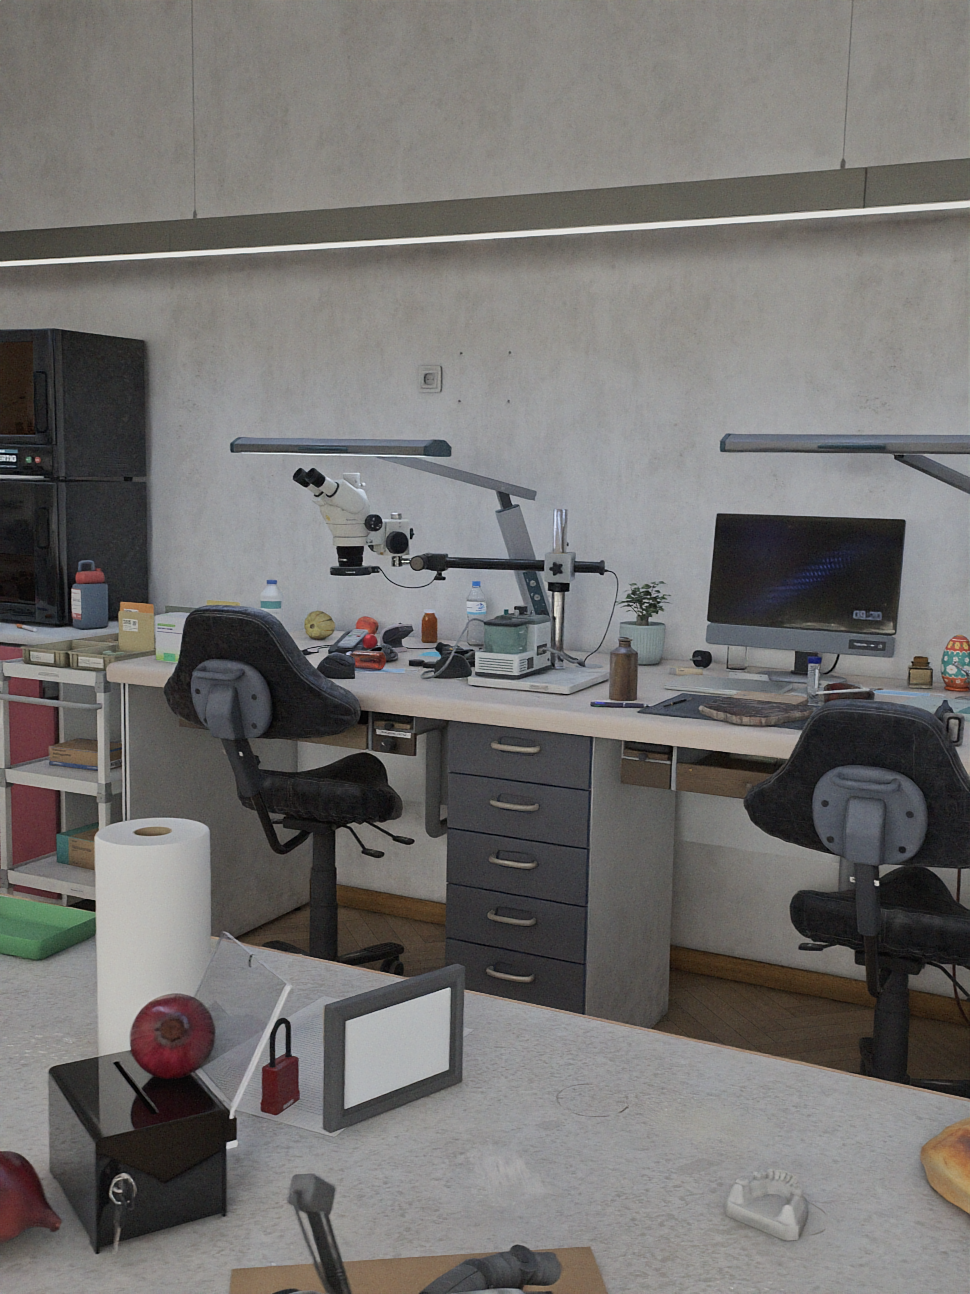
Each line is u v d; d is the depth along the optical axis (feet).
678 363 13.299
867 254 12.410
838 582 12.156
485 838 11.155
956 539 12.327
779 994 13.341
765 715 10.229
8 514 15.228
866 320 12.474
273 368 15.400
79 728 14.774
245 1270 3.766
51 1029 5.329
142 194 15.948
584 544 13.940
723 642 12.599
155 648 13.712
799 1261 3.881
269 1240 3.929
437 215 11.641
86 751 13.740
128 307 16.217
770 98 12.649
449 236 11.636
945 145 12.028
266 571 15.741
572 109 13.508
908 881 10.615
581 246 13.615
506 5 13.702
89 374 15.239
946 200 9.836
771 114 12.660
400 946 13.454
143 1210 3.908
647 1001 12.287
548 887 10.945
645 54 13.126
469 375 14.317
